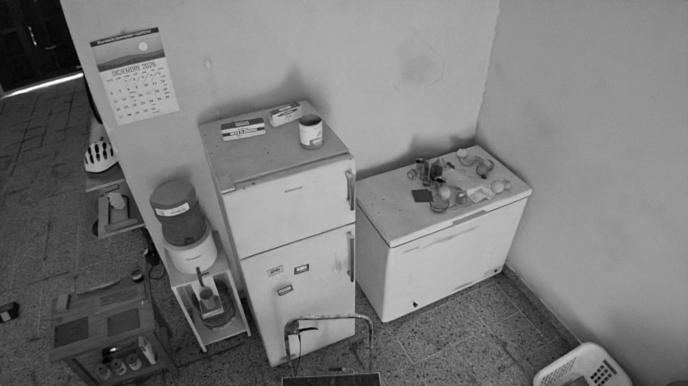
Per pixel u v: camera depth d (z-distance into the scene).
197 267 2.205
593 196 2.173
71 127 4.969
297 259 2.002
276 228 1.819
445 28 2.339
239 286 2.911
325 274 2.167
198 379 2.491
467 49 2.501
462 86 2.670
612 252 2.143
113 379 2.296
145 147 2.005
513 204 2.553
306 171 1.707
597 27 1.843
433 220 2.341
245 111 2.131
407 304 2.733
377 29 2.164
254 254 1.877
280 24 1.931
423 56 2.396
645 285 1.982
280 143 1.861
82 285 3.047
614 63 1.822
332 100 2.318
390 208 2.424
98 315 2.133
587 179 2.182
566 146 2.257
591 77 1.969
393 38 2.239
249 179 1.680
